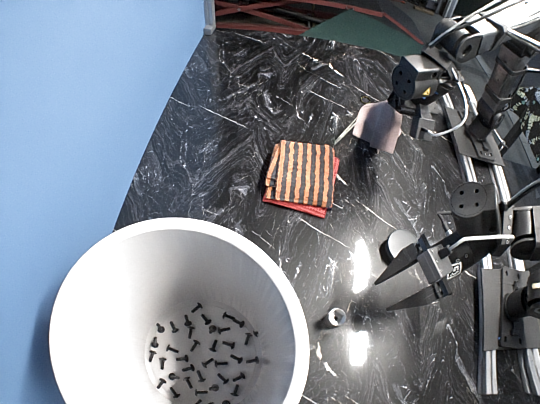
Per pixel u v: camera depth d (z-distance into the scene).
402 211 0.658
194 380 0.475
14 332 0.306
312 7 2.692
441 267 0.342
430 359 0.494
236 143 0.735
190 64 0.893
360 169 0.711
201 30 0.952
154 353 0.484
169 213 0.638
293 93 0.833
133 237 0.334
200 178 0.683
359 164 0.718
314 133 0.760
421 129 0.523
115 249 0.333
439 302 0.554
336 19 1.723
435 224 0.644
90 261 0.313
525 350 0.460
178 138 0.739
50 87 0.342
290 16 2.686
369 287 0.572
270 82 0.854
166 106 0.795
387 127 0.660
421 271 0.588
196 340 0.500
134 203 0.647
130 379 0.397
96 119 0.485
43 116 0.344
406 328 0.529
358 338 0.522
